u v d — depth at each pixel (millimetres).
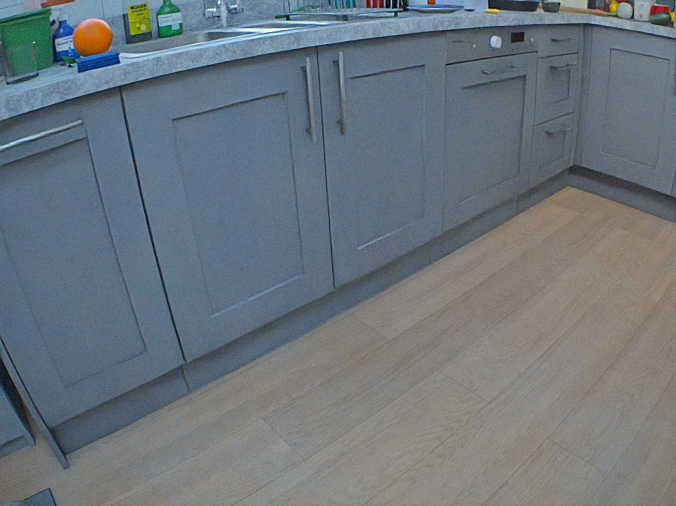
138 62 928
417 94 1503
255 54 1090
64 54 1235
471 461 1137
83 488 1089
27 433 1176
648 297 1638
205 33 1440
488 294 1740
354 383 1406
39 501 1035
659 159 2022
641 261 1850
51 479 1105
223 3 1456
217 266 1256
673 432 1108
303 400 1358
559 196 2430
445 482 1091
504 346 1495
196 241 1192
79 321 1060
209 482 1123
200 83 1050
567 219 2205
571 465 1084
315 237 1428
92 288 1058
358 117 1385
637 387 1273
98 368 1128
